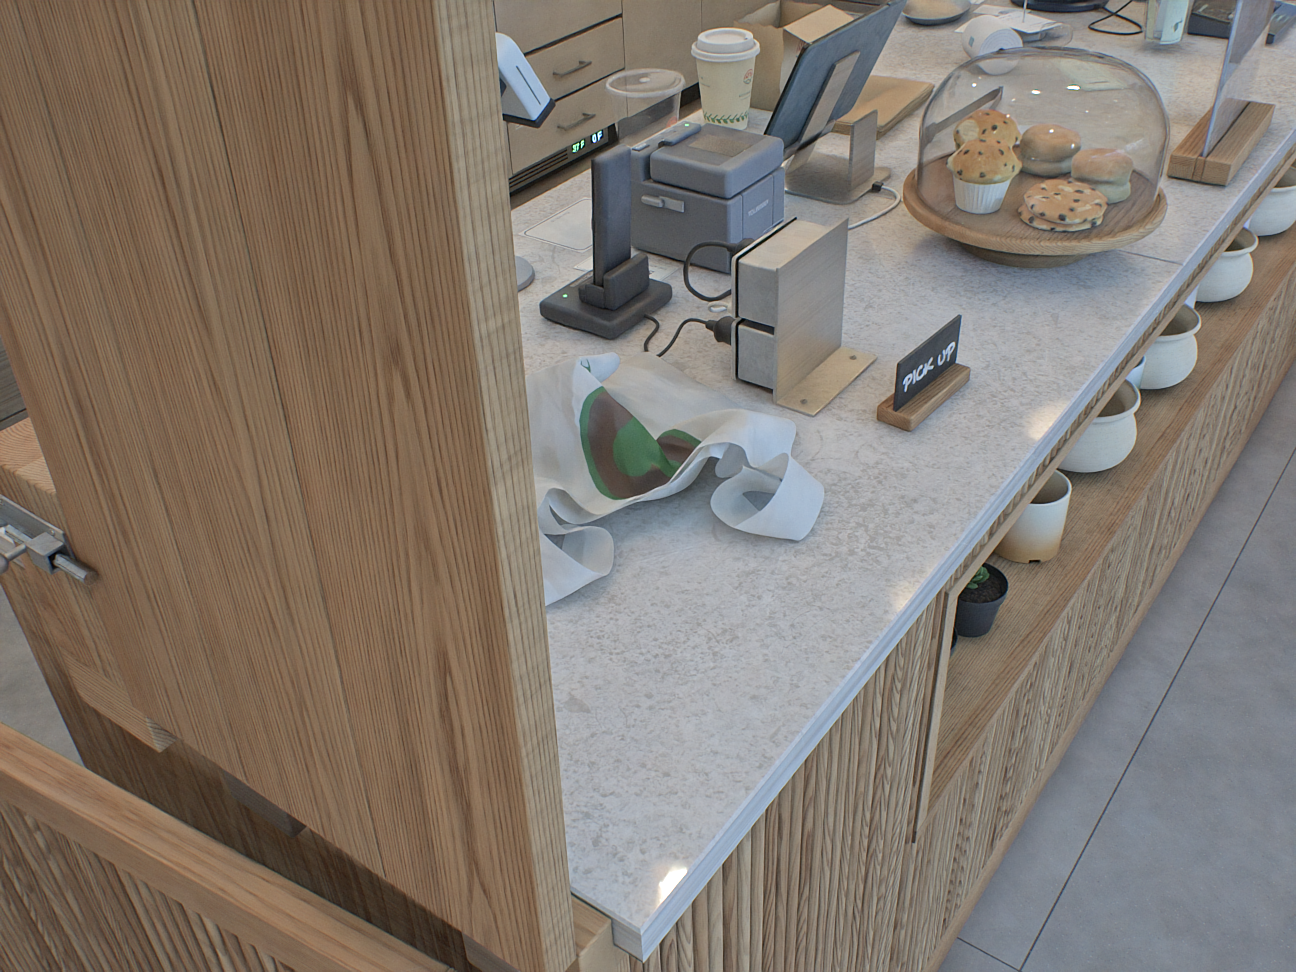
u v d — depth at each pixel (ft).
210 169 1.623
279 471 1.894
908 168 5.215
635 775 2.601
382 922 3.112
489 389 1.515
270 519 1.986
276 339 1.722
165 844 2.953
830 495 3.370
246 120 1.526
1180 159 4.948
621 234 4.087
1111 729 6.598
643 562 3.171
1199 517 7.883
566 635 2.961
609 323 4.073
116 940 3.539
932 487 3.381
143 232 1.800
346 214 1.496
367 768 2.214
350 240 1.515
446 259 1.424
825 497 3.364
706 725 2.707
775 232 3.780
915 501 3.333
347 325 1.604
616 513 3.345
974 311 4.178
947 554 3.151
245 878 2.864
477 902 2.204
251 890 2.837
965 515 3.274
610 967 2.397
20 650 7.467
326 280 1.585
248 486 1.978
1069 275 4.363
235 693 2.417
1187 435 6.394
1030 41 6.545
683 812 2.517
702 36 5.489
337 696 2.148
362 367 1.629
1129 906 5.722
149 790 3.770
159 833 2.981
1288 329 8.537
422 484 1.675
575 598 3.069
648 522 3.307
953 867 5.046
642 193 4.500
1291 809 6.127
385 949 2.698
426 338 1.517
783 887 3.251
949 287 4.327
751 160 4.329
